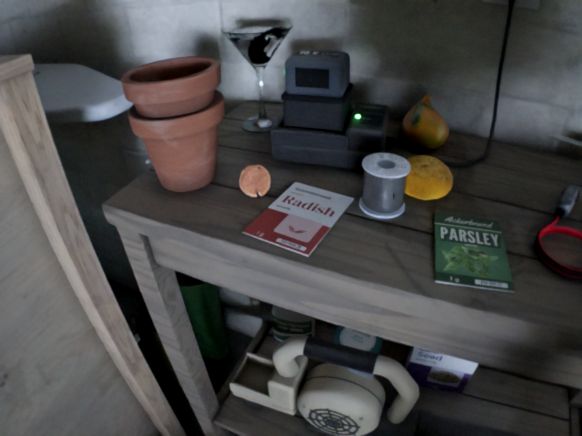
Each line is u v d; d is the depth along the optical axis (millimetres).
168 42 771
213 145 488
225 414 841
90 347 658
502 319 324
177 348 652
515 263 377
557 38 483
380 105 560
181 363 685
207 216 459
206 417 816
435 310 351
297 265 393
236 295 1178
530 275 361
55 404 593
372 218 448
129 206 481
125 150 1022
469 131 627
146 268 539
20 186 472
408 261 388
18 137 417
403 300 361
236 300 1193
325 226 434
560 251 387
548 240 403
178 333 635
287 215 452
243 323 1253
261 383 827
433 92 618
